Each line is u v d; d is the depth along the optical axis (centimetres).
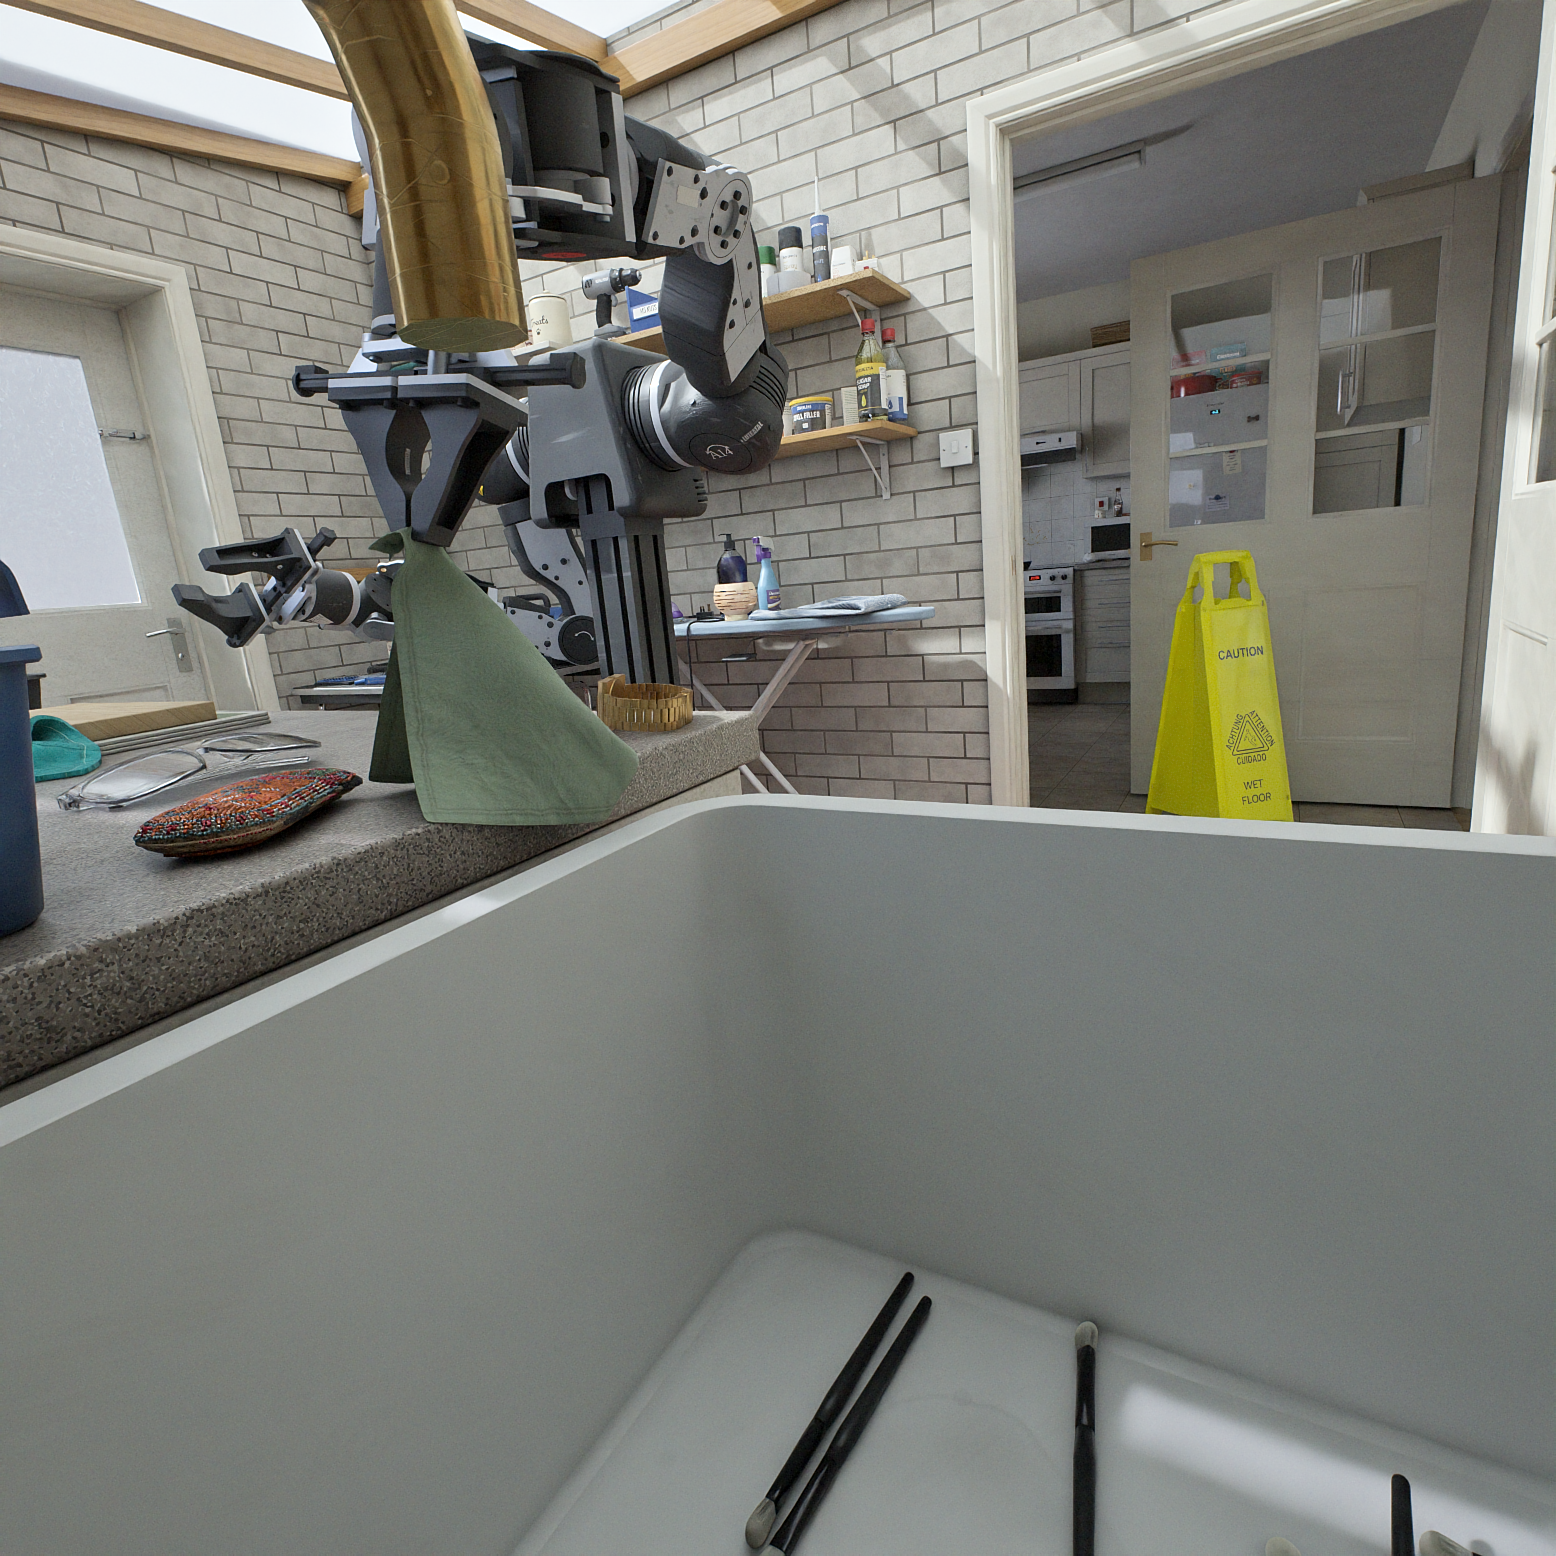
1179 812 293.7
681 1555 38.0
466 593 45.2
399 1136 33.6
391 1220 33.3
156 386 271.8
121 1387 25.6
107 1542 25.2
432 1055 35.0
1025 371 562.5
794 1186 55.1
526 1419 39.0
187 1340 27.1
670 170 51.4
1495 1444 38.1
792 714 272.5
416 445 44.9
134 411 275.8
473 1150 36.7
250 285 281.0
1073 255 496.0
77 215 240.5
